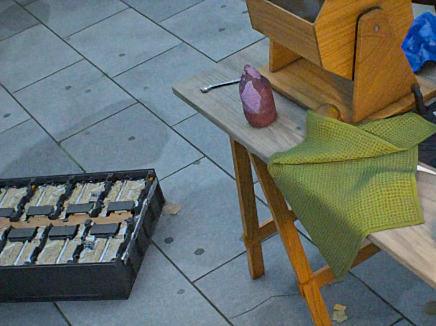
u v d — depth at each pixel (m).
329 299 3.001
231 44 4.477
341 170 2.230
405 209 2.054
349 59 2.293
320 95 2.475
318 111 2.301
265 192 2.655
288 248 2.717
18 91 4.614
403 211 2.053
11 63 4.875
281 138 2.398
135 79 4.430
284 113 2.485
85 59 4.715
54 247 3.327
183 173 3.737
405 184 2.084
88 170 3.915
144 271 3.323
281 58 2.619
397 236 2.010
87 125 4.203
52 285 3.264
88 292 3.248
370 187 2.102
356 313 2.926
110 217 3.386
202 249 3.342
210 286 3.180
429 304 2.881
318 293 2.791
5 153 4.180
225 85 2.670
